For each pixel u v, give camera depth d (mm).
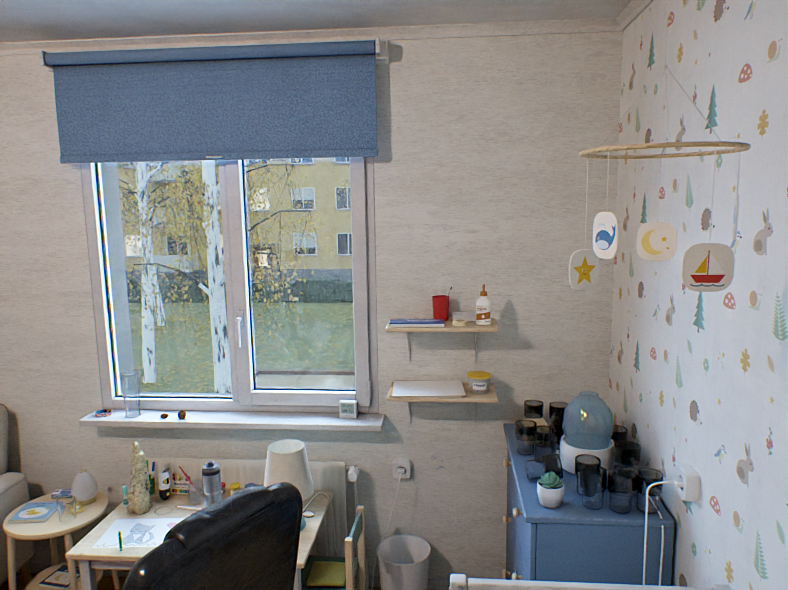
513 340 2639
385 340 2689
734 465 1462
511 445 2391
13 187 2730
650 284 2079
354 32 2471
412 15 2300
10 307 2821
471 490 2763
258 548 1512
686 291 1760
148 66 2510
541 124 2491
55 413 2885
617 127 2467
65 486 2941
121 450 2885
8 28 2388
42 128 2676
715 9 1564
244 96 2488
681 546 1801
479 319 2468
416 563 2600
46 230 2748
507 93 2483
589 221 2534
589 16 2347
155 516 2524
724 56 1513
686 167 1759
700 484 1662
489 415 2701
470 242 2590
